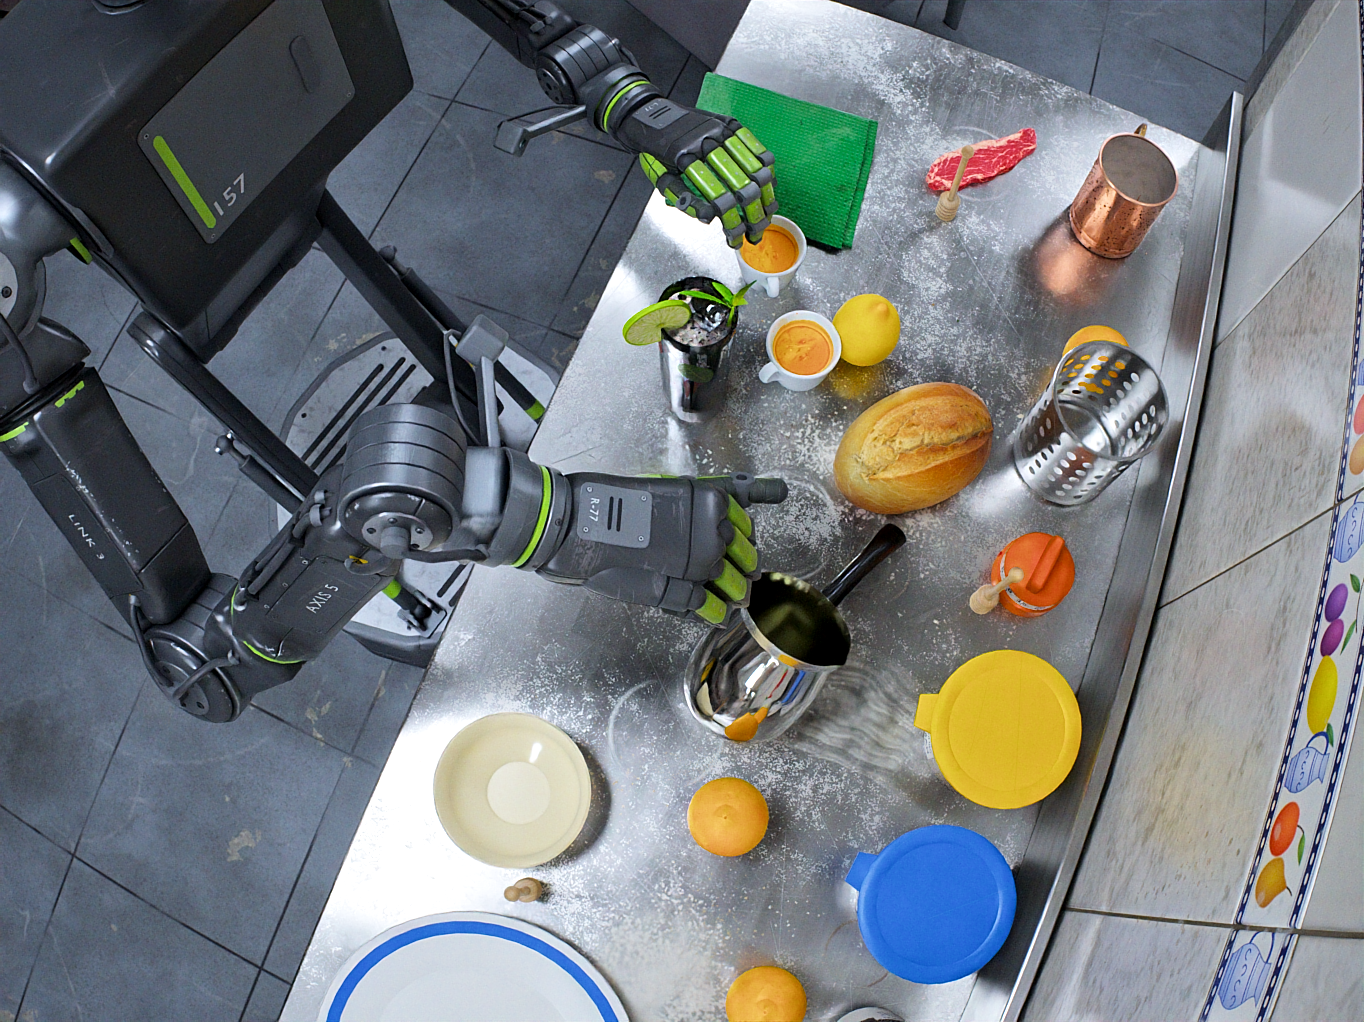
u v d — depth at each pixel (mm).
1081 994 656
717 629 820
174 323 771
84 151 583
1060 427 840
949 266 1019
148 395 1958
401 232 2050
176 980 1621
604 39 933
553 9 950
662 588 611
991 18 2208
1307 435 644
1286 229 791
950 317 1002
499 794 870
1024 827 857
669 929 839
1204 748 641
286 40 680
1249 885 502
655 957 832
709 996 821
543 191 2071
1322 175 731
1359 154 660
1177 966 540
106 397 684
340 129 801
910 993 817
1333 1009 369
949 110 1078
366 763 1743
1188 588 786
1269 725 559
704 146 862
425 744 889
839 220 1025
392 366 1688
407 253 2035
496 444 618
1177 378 917
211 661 706
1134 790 734
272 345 1982
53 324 640
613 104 913
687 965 830
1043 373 983
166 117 627
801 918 840
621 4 2223
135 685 1784
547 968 819
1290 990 412
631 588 611
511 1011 813
